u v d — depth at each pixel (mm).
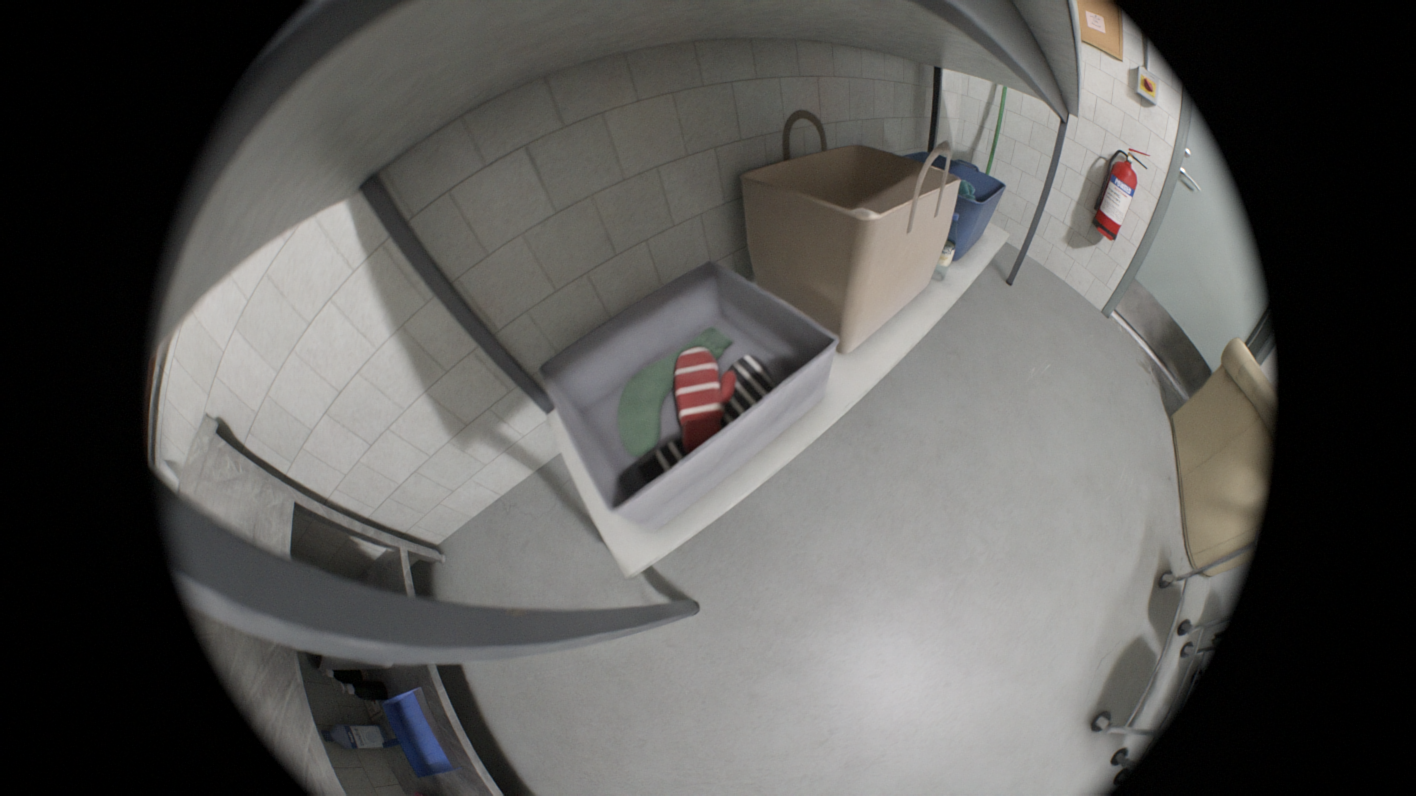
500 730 437
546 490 865
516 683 536
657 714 488
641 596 665
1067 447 599
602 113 416
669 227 675
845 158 671
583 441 532
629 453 625
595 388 711
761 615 602
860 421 820
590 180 500
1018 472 623
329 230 226
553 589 694
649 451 629
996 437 696
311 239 205
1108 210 470
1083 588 364
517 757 386
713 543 716
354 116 58
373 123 88
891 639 505
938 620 496
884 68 584
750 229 643
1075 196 649
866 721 401
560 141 414
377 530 547
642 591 672
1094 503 473
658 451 613
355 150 102
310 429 342
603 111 414
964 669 402
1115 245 566
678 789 353
